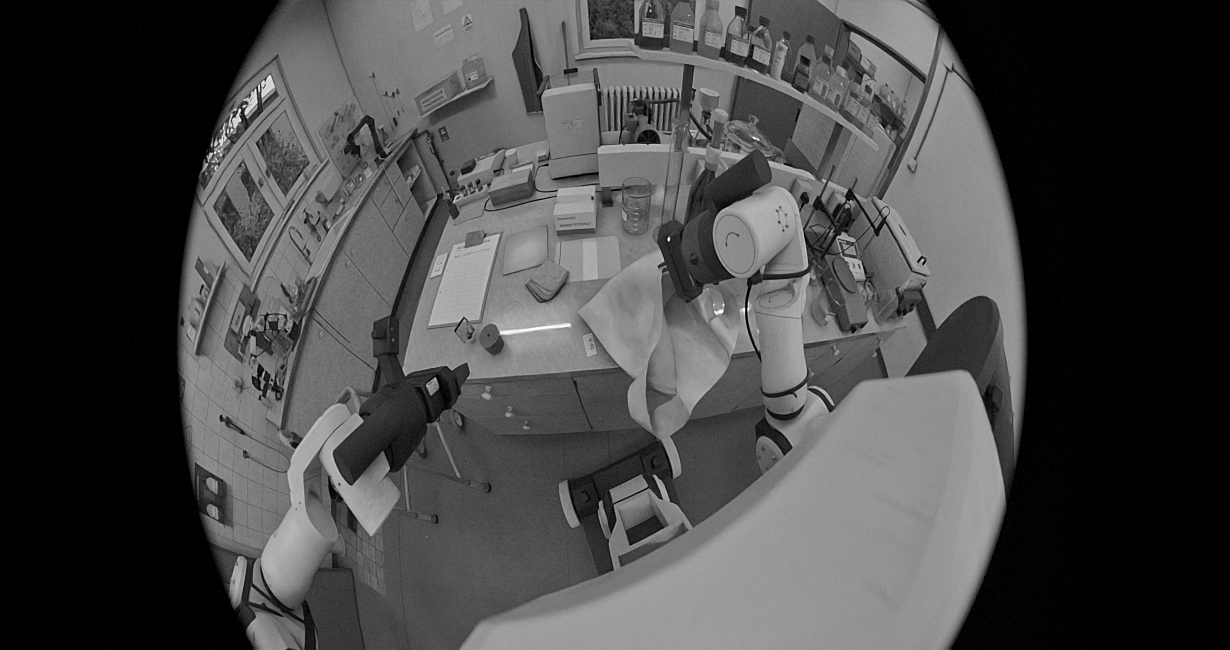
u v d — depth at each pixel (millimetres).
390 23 696
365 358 1324
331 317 979
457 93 1482
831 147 523
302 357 710
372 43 731
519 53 1415
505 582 1005
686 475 1198
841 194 659
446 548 1060
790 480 55
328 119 790
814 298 632
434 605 896
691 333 604
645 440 1288
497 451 1296
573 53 1500
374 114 1309
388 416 196
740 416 1291
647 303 640
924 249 628
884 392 50
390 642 686
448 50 1193
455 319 665
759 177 198
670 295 621
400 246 1737
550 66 1572
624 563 385
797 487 51
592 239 750
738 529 52
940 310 528
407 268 1925
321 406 845
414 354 632
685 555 55
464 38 1162
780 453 252
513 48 1370
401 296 1838
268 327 443
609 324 579
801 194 678
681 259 378
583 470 1245
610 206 810
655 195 829
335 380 999
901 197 764
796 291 236
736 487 1140
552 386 714
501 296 687
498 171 978
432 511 1144
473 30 1133
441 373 327
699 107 1894
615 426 1181
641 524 529
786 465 81
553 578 1022
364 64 838
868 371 1276
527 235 772
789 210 210
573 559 1063
